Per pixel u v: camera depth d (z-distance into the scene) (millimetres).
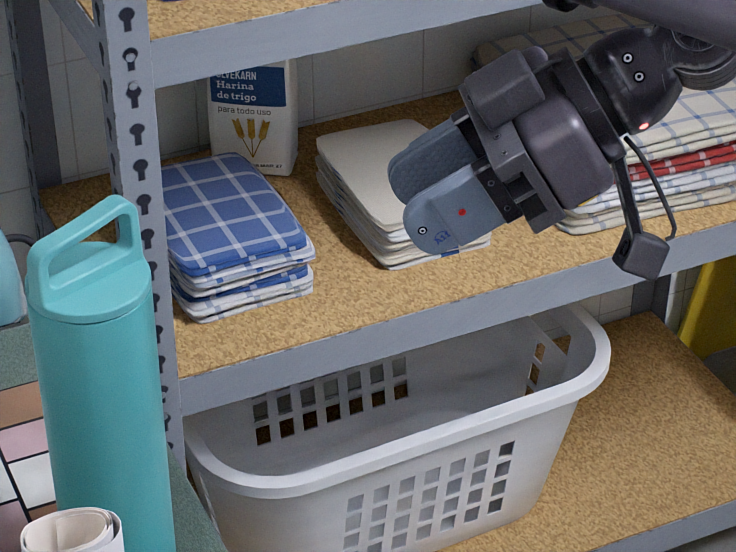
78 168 1990
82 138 1970
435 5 1579
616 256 1004
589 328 2101
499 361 2292
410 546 2101
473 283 1823
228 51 1510
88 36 1518
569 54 937
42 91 1906
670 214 988
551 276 1841
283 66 1906
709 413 2354
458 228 951
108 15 1437
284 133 1953
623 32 938
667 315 2583
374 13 1554
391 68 2106
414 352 2297
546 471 2151
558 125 910
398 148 1932
